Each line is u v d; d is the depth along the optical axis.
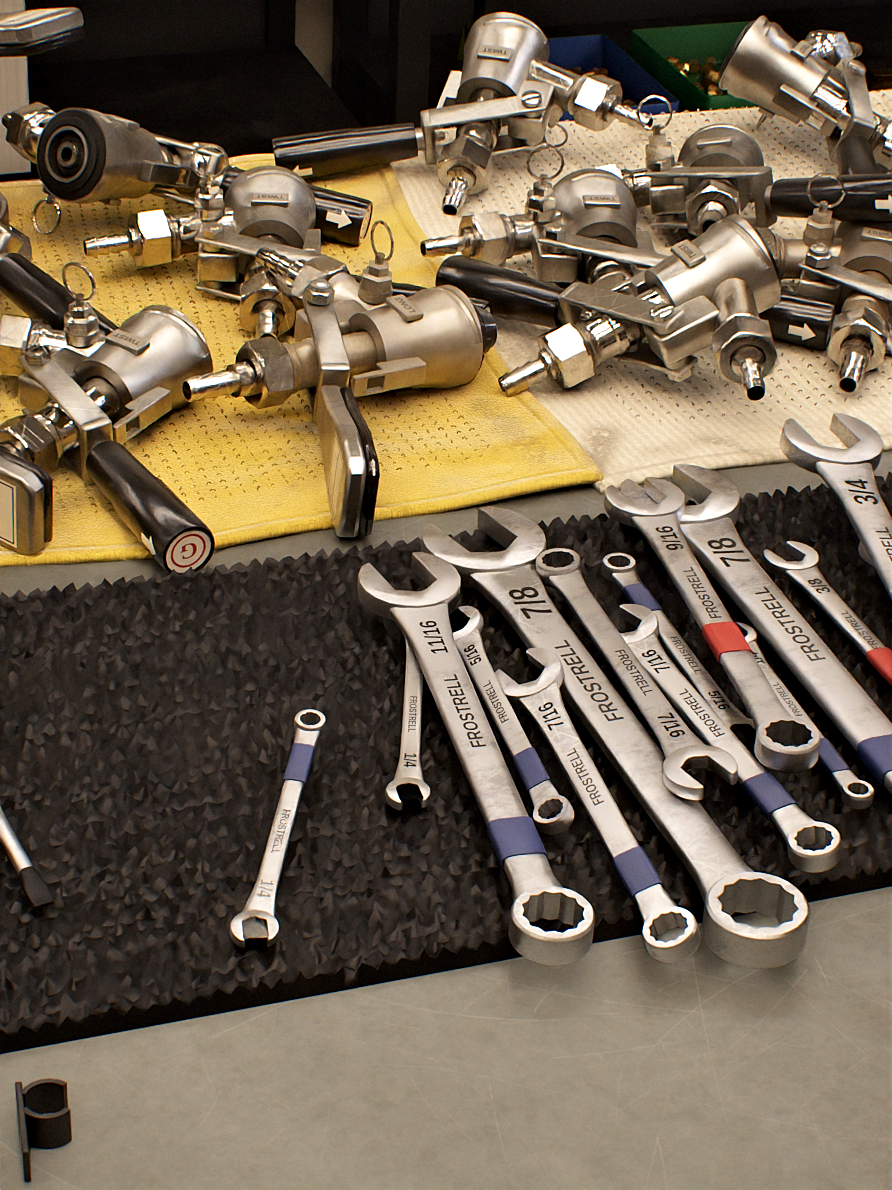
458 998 0.768
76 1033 0.745
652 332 1.085
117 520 0.999
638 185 1.260
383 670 0.910
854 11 3.649
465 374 1.093
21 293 1.104
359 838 0.824
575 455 1.053
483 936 0.787
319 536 1.000
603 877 0.813
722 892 0.786
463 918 0.795
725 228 1.100
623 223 1.191
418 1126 0.720
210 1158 0.706
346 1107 0.726
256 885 0.789
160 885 0.801
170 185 1.216
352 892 0.801
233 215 1.190
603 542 0.995
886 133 1.325
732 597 0.949
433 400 1.099
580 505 1.030
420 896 0.803
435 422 1.079
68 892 0.797
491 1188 0.701
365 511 0.986
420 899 0.800
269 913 0.778
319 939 0.780
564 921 0.787
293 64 3.358
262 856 0.815
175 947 0.774
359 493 0.980
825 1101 0.736
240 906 0.792
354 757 0.864
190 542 0.962
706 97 3.156
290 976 0.766
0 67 2.881
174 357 1.055
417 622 0.911
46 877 0.801
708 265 1.094
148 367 1.046
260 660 0.914
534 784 0.838
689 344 1.085
